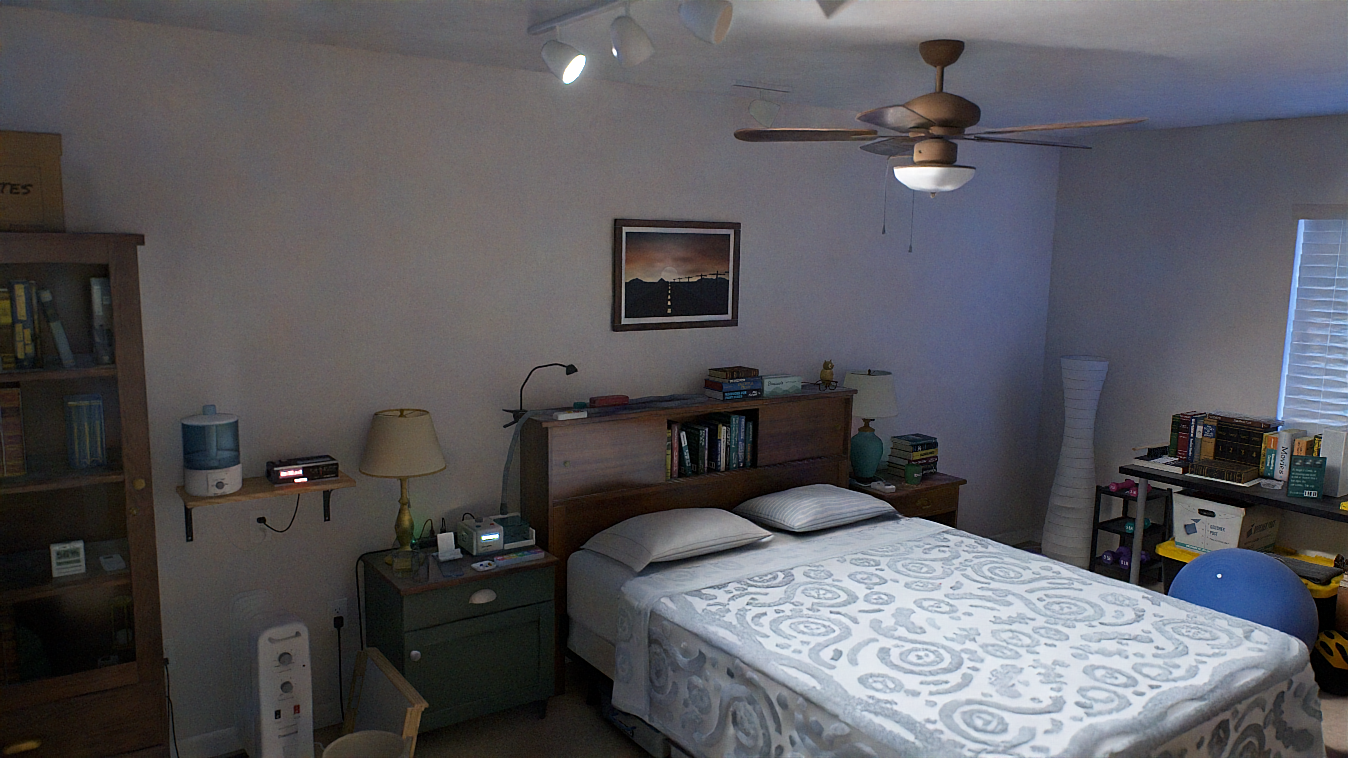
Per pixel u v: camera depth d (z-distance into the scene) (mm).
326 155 3347
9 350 2612
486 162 3683
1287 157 4711
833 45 3139
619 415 3866
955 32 2909
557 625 3837
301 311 3370
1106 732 2406
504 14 2785
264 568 3416
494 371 3818
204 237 3164
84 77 2919
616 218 4041
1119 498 5551
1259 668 2814
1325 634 4144
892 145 3489
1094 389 5306
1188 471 4708
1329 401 4684
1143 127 5155
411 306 3591
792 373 4725
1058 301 5778
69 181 2933
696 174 4242
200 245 3161
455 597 3377
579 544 3849
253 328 3288
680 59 3437
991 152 5350
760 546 3846
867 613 3172
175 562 3247
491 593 3441
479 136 3653
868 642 2937
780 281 4601
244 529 3359
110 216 3006
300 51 3255
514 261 3804
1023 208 5577
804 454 4524
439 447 3476
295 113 3272
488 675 3503
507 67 3671
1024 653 2886
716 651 2954
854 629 3040
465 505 3825
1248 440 4759
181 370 3178
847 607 3221
